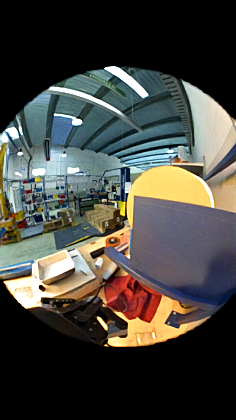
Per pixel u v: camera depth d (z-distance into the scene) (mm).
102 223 2156
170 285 111
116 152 11066
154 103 2323
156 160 14466
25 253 910
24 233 1444
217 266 52
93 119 4055
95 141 7818
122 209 3440
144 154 12200
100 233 2198
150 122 4390
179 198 111
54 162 7187
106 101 2385
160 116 3451
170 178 115
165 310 137
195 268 79
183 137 5266
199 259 76
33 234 1562
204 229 73
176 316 91
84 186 8259
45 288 127
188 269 88
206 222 71
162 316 113
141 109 3084
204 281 62
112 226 2435
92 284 234
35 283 122
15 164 3458
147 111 3216
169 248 113
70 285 186
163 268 123
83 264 304
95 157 10965
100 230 2262
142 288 262
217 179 350
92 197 4848
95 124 4737
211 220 66
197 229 81
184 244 95
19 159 3675
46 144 2919
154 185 137
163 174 122
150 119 4035
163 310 140
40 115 1565
